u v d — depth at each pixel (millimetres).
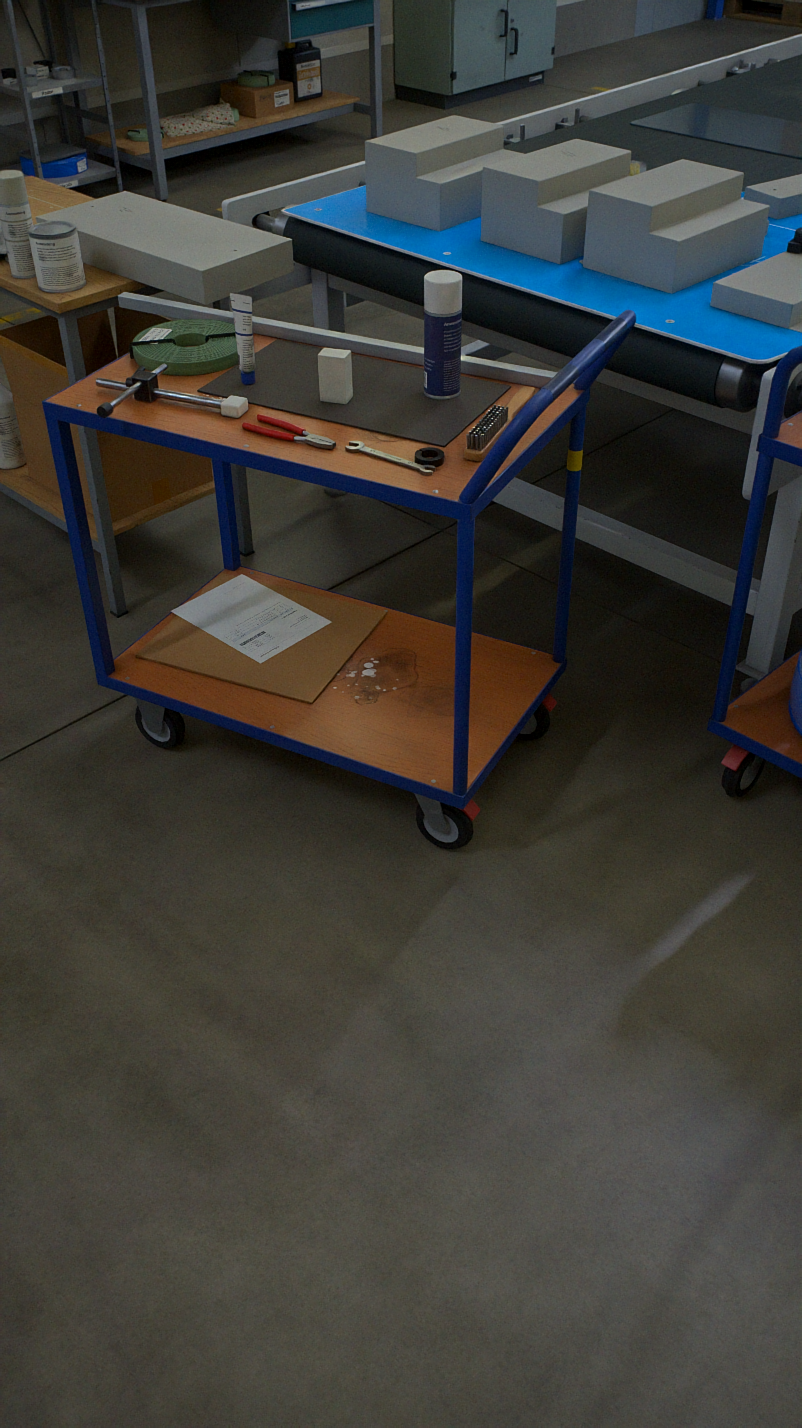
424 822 2488
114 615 3188
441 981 2246
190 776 2697
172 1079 2093
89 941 2334
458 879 2444
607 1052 2122
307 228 2964
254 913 2382
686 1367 1721
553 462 3819
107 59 6149
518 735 2759
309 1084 2081
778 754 2418
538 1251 1851
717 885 2422
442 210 2806
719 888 2415
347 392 2249
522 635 3096
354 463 2083
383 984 2243
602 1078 2082
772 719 2499
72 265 2707
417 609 3195
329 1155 1978
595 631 3105
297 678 2621
